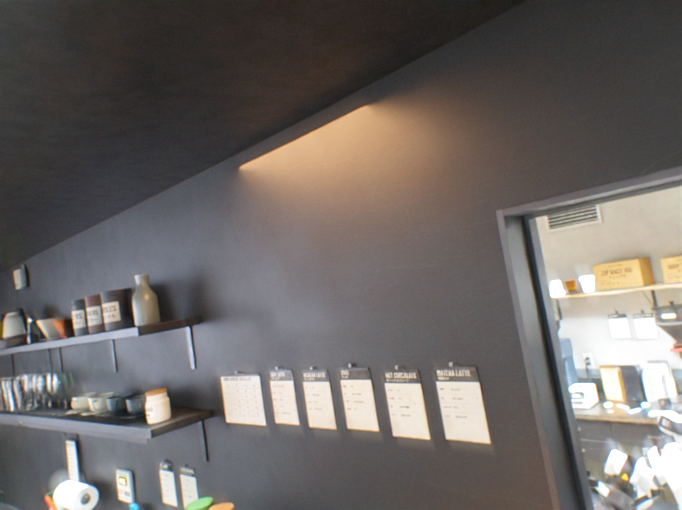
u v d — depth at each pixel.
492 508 1.099
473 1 0.947
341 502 1.408
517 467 1.053
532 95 0.981
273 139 1.503
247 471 1.699
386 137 1.221
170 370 2.008
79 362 2.625
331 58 1.074
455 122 1.094
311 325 1.446
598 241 4.117
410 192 1.184
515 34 0.997
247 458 1.695
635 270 3.726
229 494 1.779
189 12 0.836
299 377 1.495
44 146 1.318
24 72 0.950
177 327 1.781
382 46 1.059
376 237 1.262
